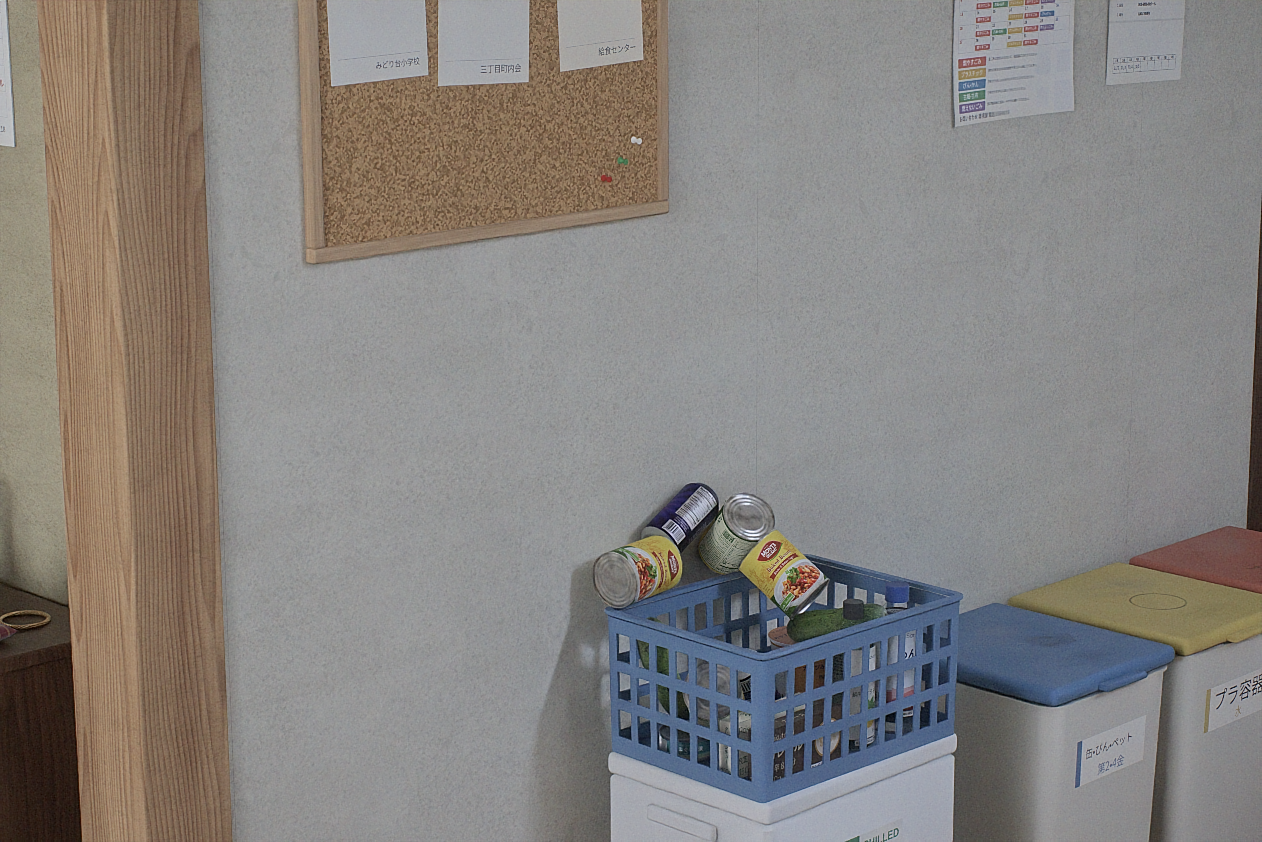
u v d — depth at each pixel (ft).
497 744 11.285
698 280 11.740
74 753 10.472
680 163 11.547
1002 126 13.141
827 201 12.282
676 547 11.510
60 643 10.321
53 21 9.570
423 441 10.726
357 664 10.654
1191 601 13.485
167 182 9.611
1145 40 13.886
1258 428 15.233
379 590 10.678
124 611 9.851
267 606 10.279
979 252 13.162
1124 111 13.864
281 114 9.971
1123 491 14.394
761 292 12.050
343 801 10.711
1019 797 12.370
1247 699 13.349
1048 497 13.901
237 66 9.794
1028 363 13.595
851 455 12.687
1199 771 13.142
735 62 11.698
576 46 10.938
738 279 11.927
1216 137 14.521
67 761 10.454
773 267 12.083
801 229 12.181
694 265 11.707
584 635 11.564
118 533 9.796
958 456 13.291
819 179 12.218
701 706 11.089
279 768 10.445
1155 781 13.143
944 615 11.482
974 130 12.986
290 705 10.437
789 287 12.183
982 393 13.354
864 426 12.724
